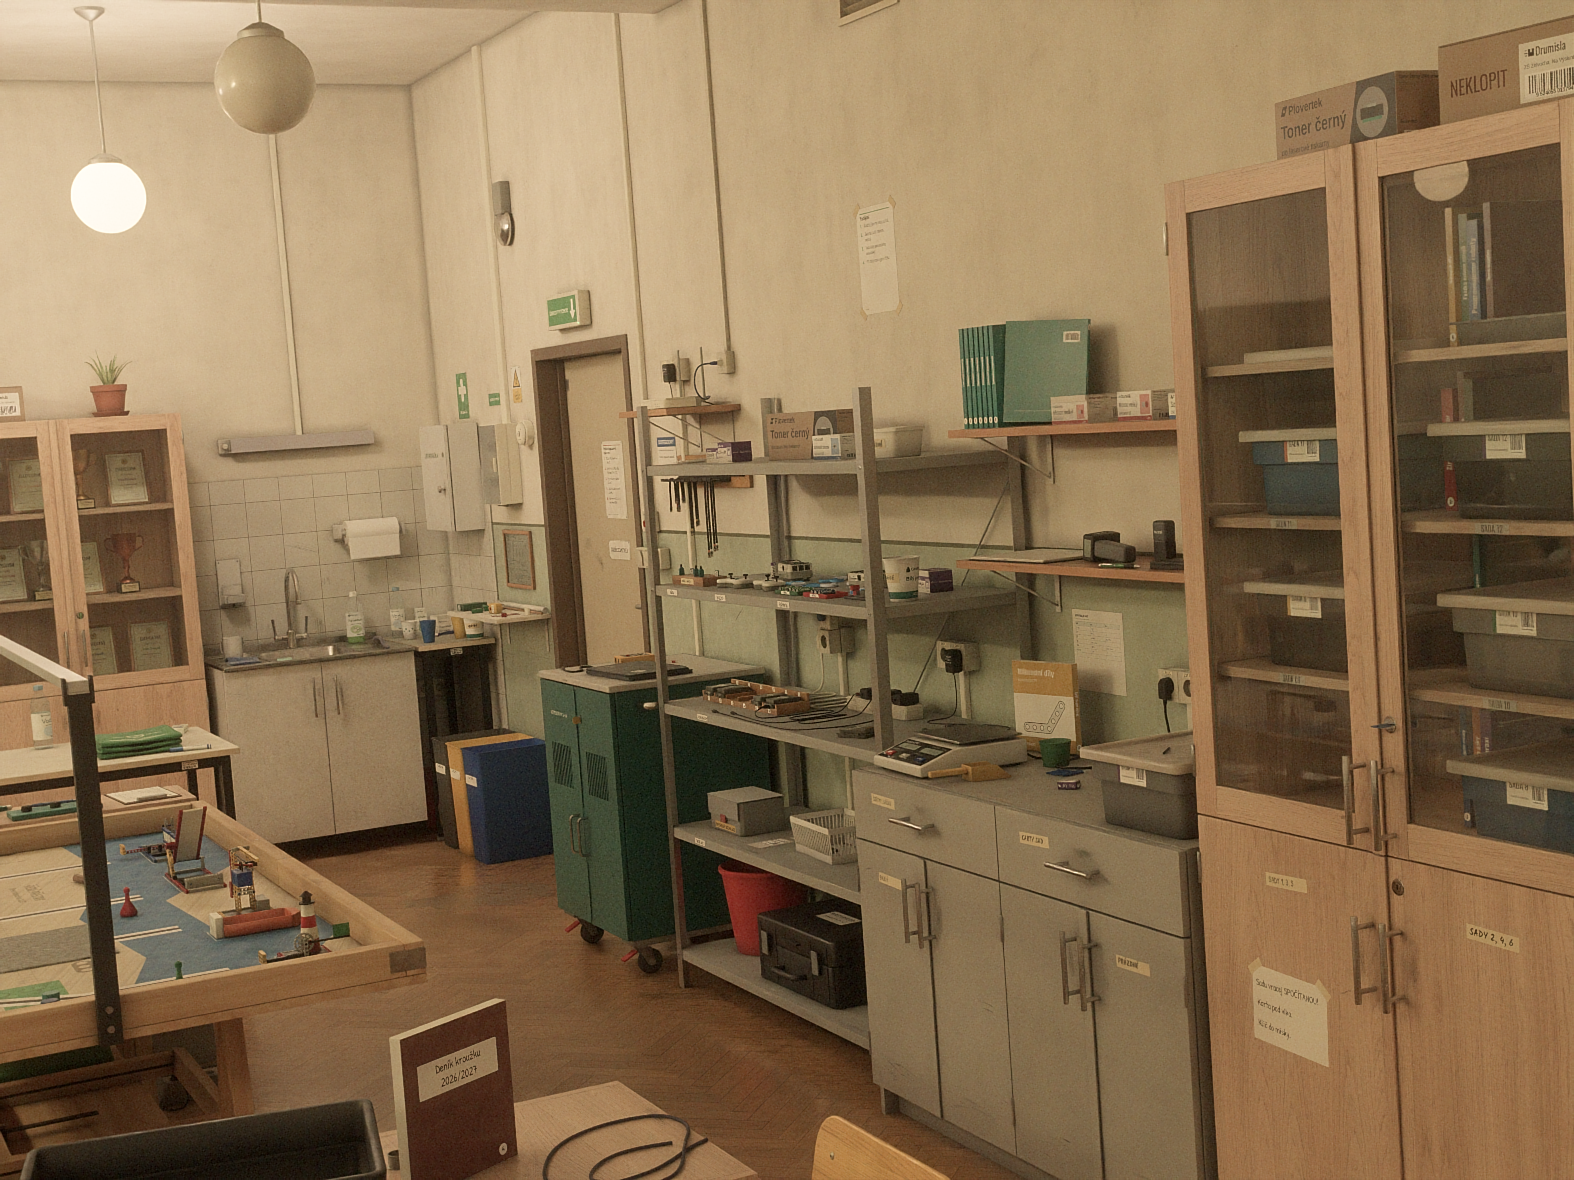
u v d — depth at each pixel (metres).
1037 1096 4.564
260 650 9.357
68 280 8.964
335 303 9.472
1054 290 5.210
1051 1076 4.506
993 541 5.574
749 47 6.547
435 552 9.718
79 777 3.809
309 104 5.439
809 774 6.677
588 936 7.170
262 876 5.185
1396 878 3.542
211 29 8.029
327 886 4.697
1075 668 5.131
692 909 6.737
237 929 4.555
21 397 8.599
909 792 4.933
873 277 6.000
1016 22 5.244
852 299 6.123
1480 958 3.389
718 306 6.931
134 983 4.220
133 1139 2.743
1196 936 4.050
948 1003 4.869
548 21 8.010
